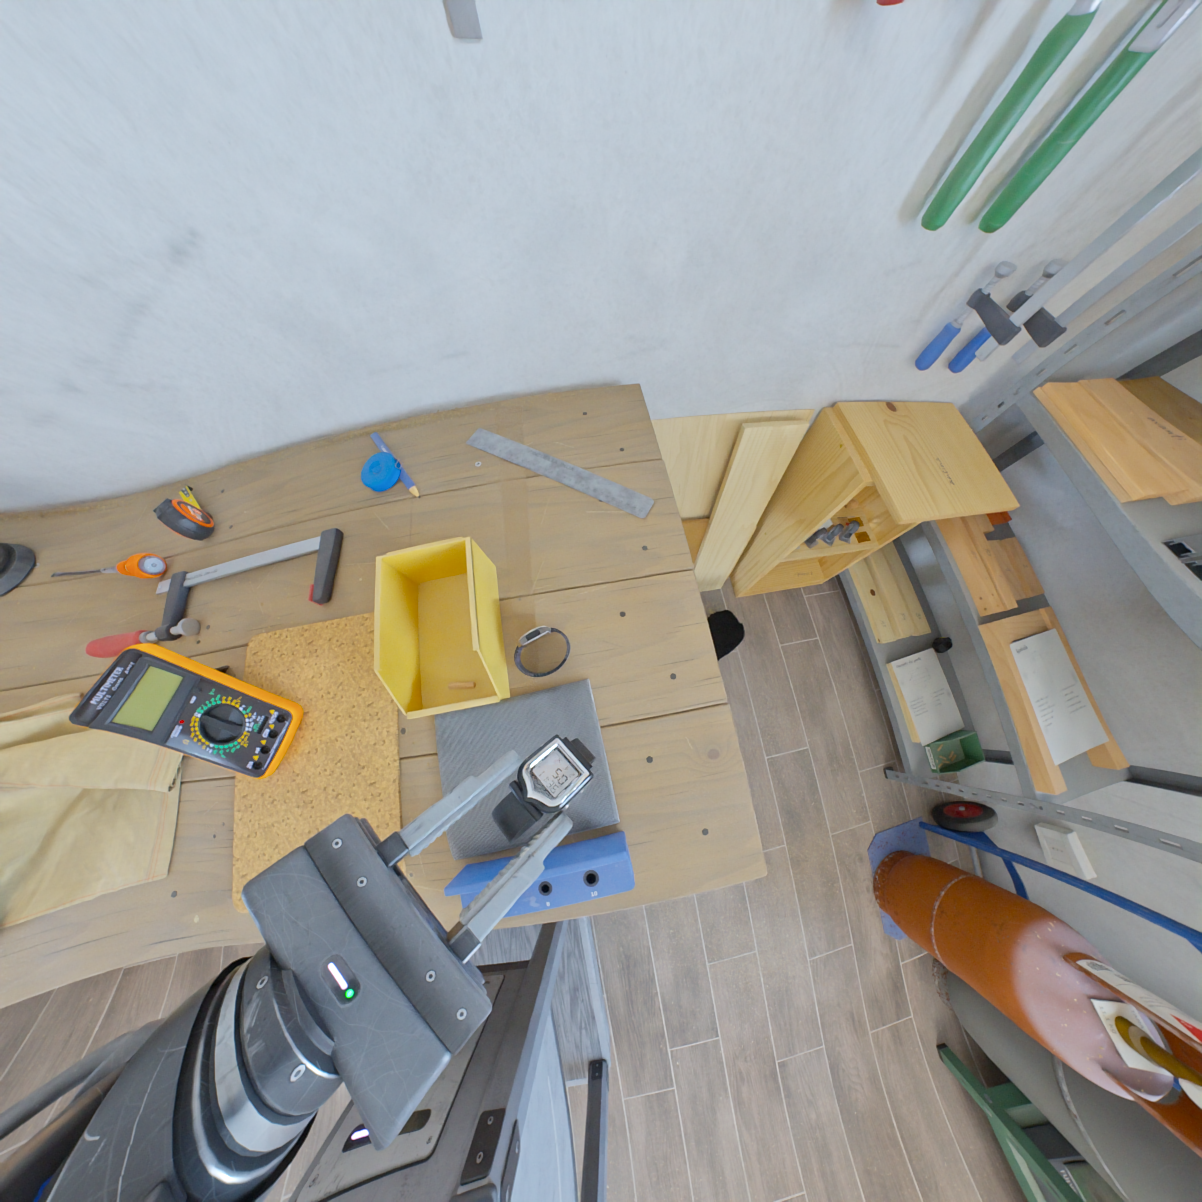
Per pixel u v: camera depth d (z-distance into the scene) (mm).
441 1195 230
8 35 184
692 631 365
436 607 367
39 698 328
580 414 459
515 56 190
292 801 301
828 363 514
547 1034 433
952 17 211
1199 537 389
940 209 276
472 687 335
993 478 550
